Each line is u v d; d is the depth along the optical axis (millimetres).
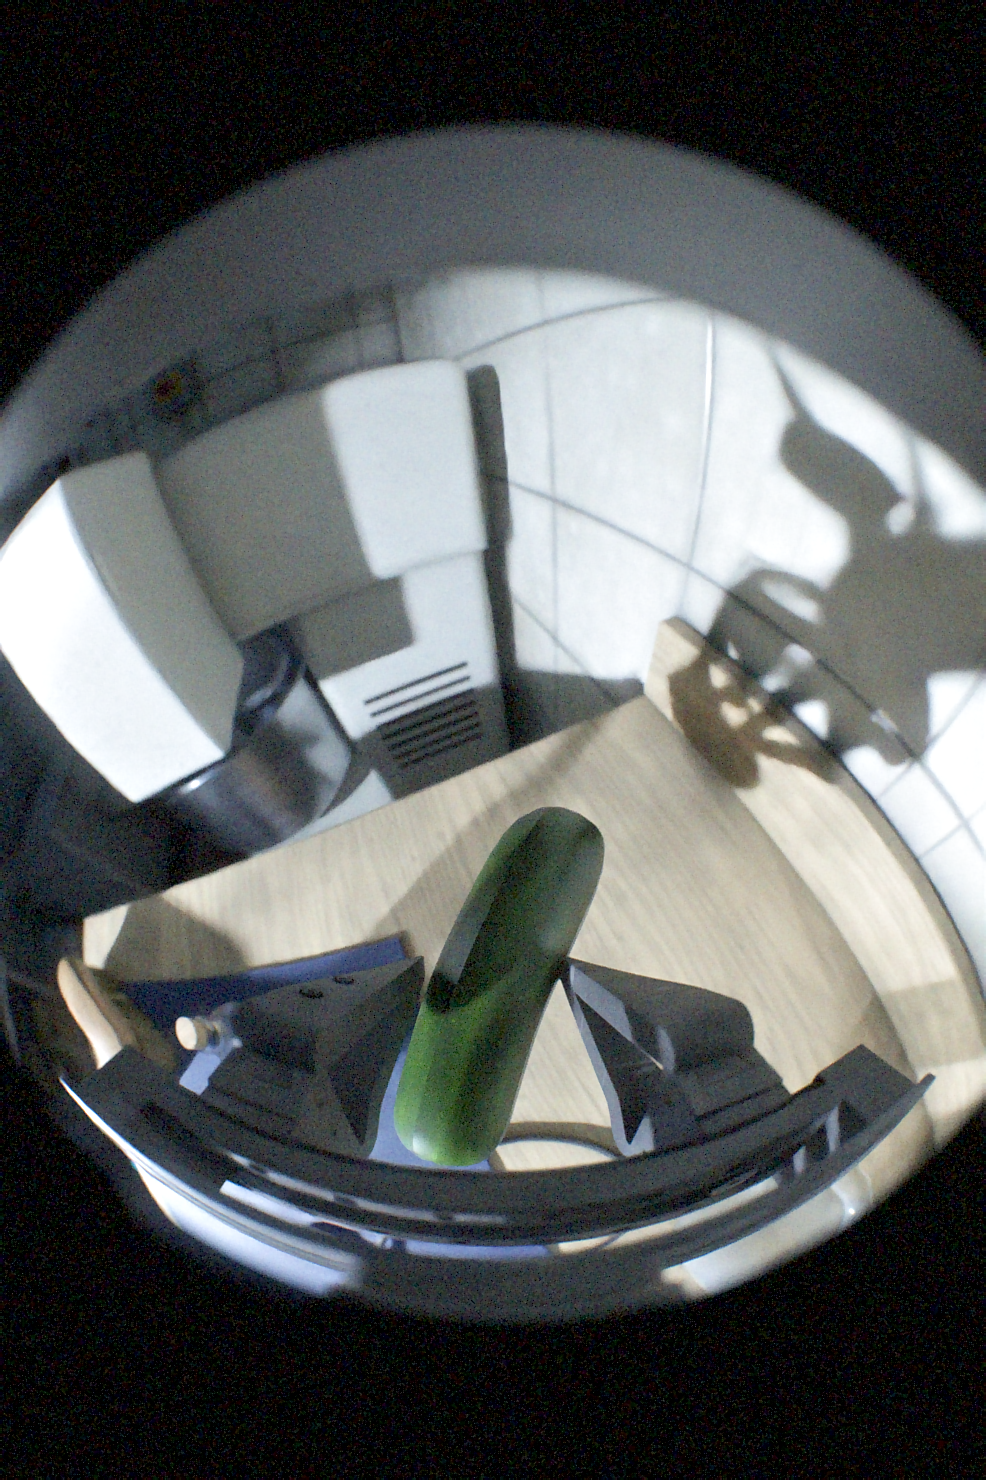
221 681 303
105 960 151
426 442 317
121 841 759
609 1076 66
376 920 211
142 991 144
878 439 72
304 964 186
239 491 259
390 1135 112
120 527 145
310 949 195
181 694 226
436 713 640
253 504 277
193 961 177
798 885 193
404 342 515
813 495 124
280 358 445
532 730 807
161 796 429
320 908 215
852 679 147
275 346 414
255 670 835
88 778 674
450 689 617
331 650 468
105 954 156
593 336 179
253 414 215
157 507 200
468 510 395
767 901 192
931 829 107
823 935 165
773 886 197
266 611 363
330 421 257
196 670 257
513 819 254
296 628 425
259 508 283
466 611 526
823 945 161
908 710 115
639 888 213
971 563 57
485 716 701
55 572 97
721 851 221
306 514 314
